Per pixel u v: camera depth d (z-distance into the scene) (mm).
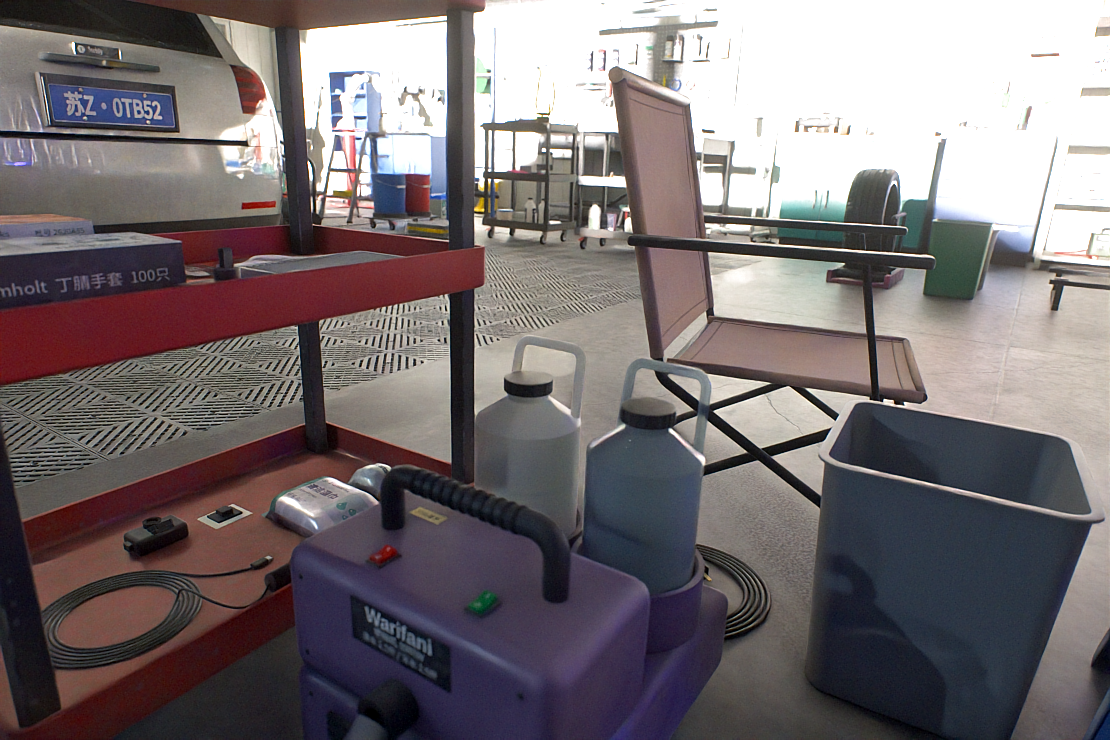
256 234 1164
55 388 1948
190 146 2865
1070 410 2064
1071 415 2021
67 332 581
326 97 9514
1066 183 5268
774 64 6230
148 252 780
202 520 1063
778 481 1534
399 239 1119
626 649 605
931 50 5552
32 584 610
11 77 2360
